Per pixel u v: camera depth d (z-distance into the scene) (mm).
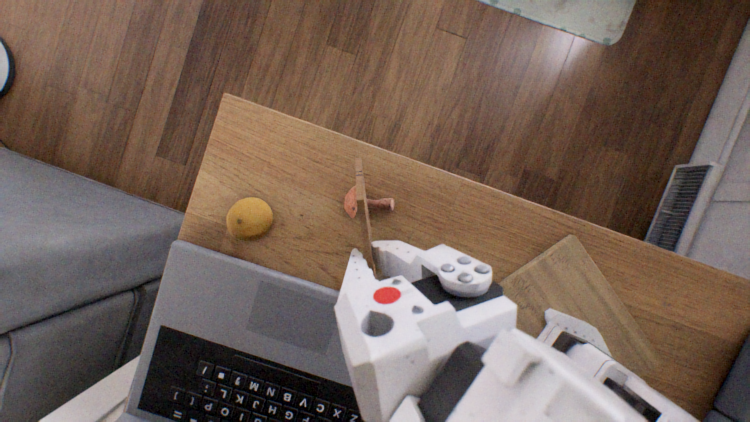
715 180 929
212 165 329
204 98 1073
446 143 1058
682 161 1040
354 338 95
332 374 321
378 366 83
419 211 325
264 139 326
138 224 770
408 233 327
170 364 325
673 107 1031
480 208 323
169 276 320
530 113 1045
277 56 1059
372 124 1062
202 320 322
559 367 62
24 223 572
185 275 319
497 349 68
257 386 322
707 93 1026
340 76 1056
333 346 319
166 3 1059
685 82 1026
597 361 216
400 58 1048
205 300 320
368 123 1062
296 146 325
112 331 740
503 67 1040
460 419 72
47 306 558
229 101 325
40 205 675
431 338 93
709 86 1025
